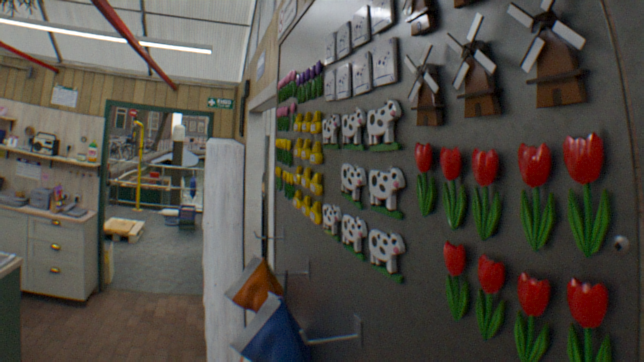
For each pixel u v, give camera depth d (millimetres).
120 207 5287
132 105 3038
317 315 448
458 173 226
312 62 680
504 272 160
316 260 496
